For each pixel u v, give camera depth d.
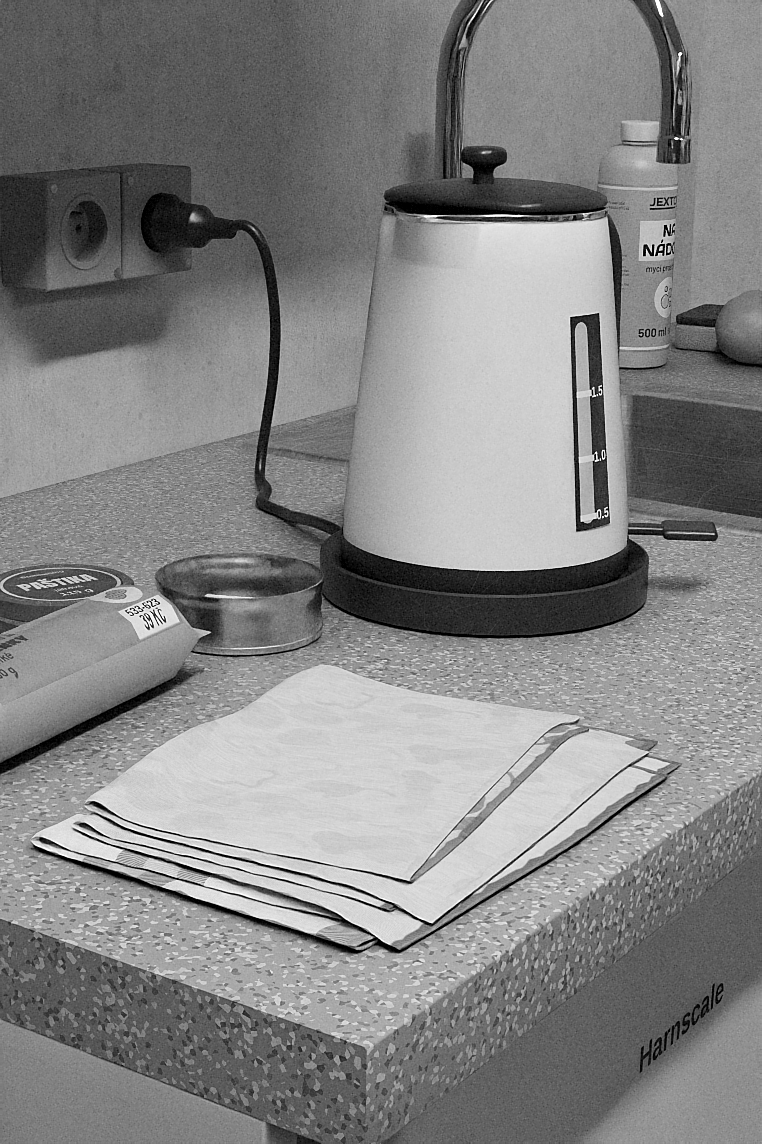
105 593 0.950
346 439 1.504
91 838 0.777
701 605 1.116
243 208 1.488
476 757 0.850
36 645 0.877
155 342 1.432
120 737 0.902
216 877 0.746
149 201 1.339
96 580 1.035
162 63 1.388
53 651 0.879
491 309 1.030
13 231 1.281
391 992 0.675
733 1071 1.026
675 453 1.703
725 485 1.682
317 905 0.725
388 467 1.066
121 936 0.712
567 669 1.005
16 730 0.850
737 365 1.858
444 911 0.724
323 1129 0.658
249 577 1.091
